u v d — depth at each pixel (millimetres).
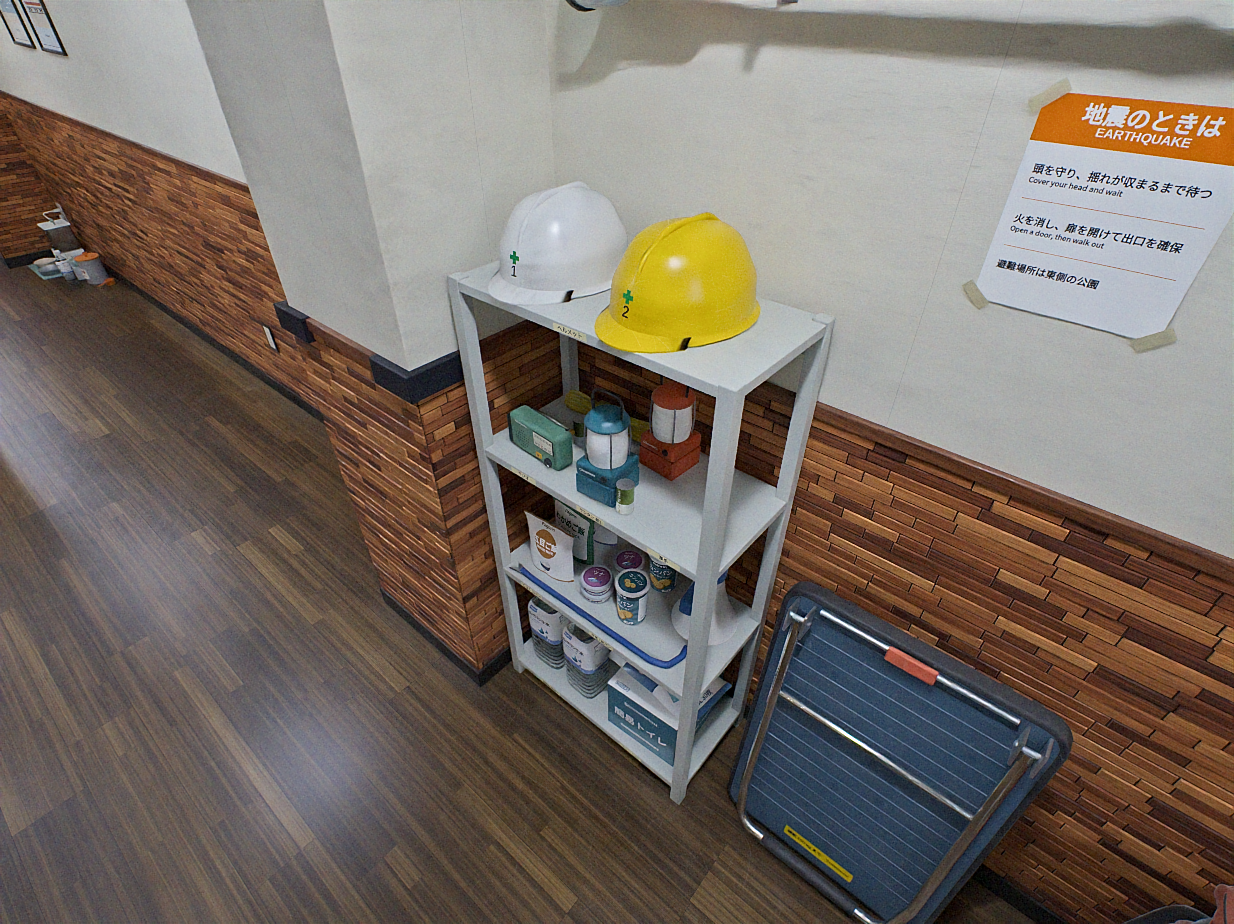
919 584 1129
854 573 1215
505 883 1394
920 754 1098
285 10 885
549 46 1104
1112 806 1088
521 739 1654
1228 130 630
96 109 2798
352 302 1180
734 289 896
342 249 1108
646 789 1555
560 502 1517
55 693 1750
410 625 1939
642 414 1398
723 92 943
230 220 2387
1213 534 805
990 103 744
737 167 985
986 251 819
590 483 1162
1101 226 729
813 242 963
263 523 2289
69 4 2426
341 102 903
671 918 1344
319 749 1630
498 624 1717
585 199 1022
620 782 1568
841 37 810
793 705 1219
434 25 943
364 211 1001
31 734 1656
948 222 831
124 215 3280
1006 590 1024
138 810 1509
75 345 3351
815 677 1188
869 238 907
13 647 1867
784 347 904
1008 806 1025
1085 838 1156
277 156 1101
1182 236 688
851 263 941
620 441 1111
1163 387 766
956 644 1138
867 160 859
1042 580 978
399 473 1418
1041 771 962
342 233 1081
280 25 910
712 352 891
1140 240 713
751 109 928
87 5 2319
